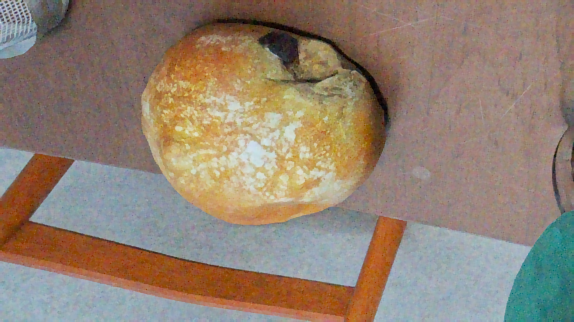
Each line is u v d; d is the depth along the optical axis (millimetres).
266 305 791
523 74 314
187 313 1233
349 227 1389
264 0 306
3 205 783
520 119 334
